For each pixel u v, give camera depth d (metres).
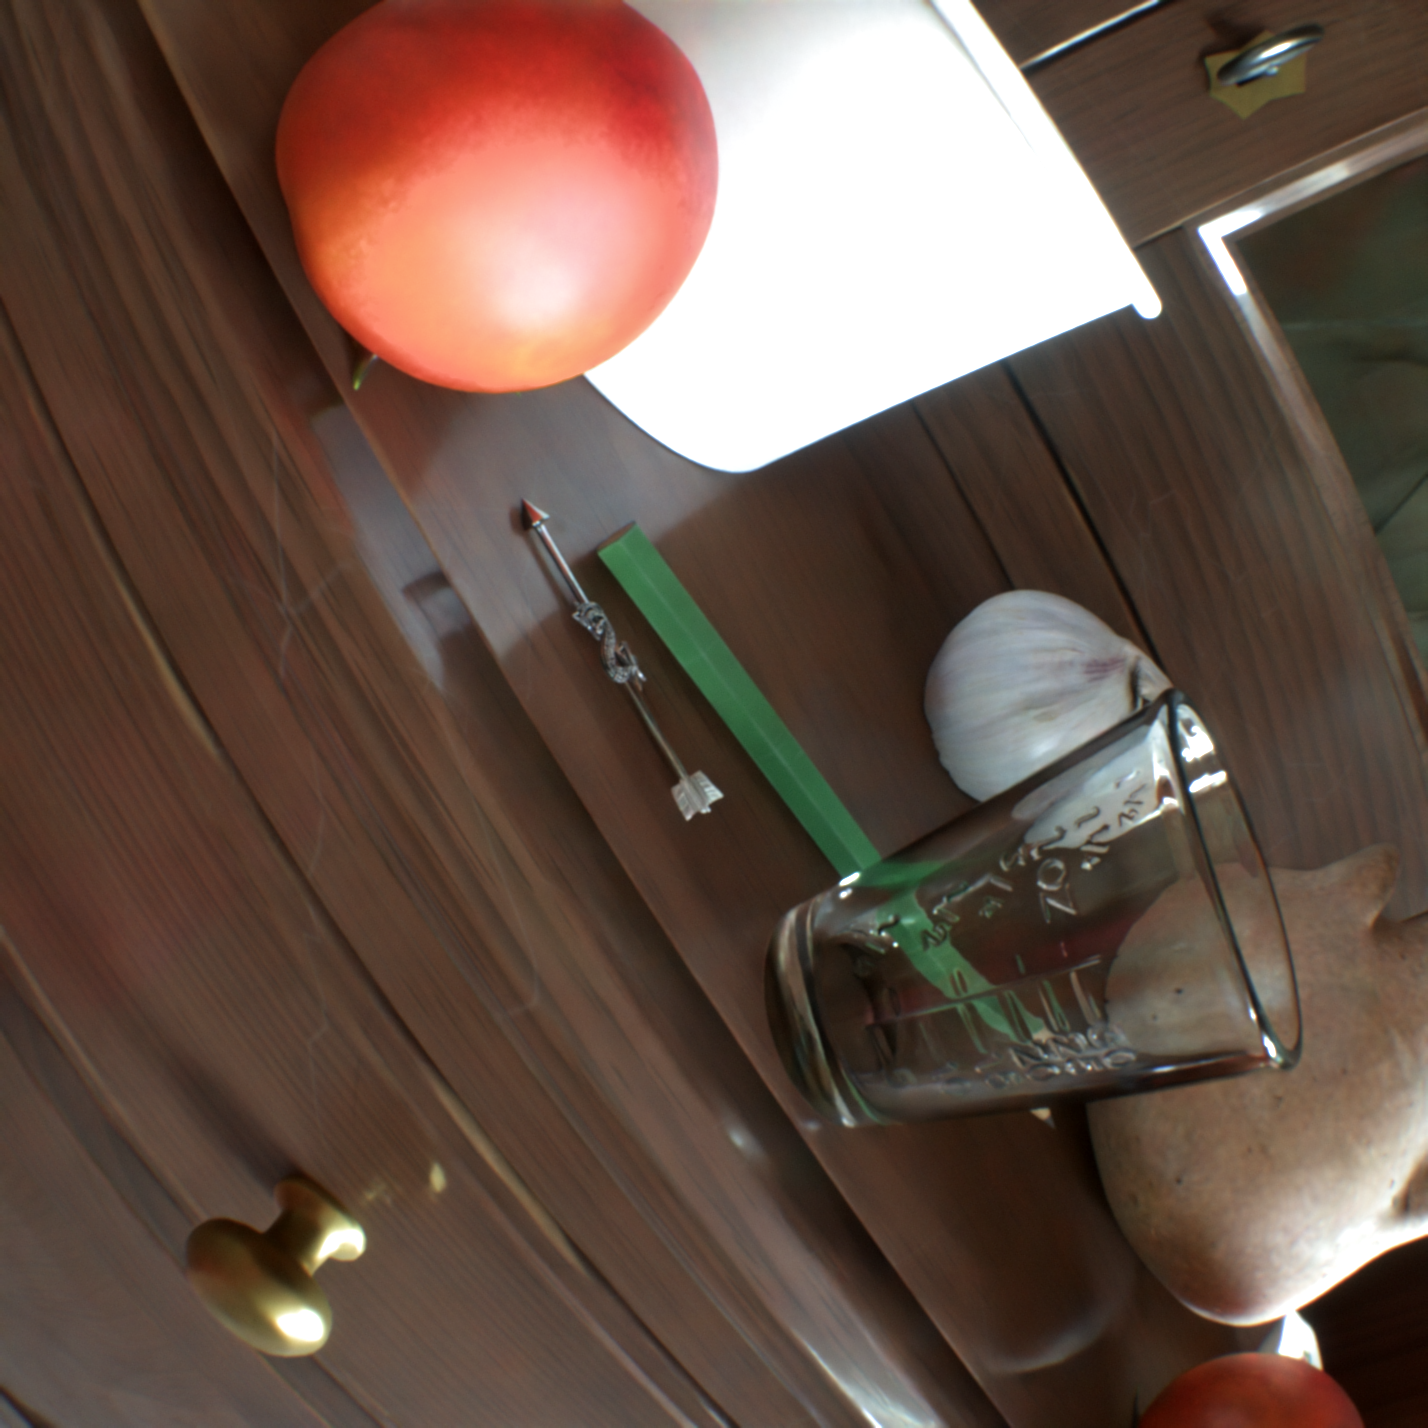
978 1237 0.174
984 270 0.155
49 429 0.150
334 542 0.119
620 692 0.152
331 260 0.112
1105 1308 0.206
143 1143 0.220
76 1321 0.328
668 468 0.188
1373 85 0.243
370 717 0.121
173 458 0.117
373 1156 0.184
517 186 0.106
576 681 0.145
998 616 0.223
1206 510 0.312
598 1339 0.182
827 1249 0.140
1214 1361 0.186
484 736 0.127
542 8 0.104
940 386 0.327
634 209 0.114
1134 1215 0.199
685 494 0.190
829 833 0.175
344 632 0.120
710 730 0.167
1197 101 0.266
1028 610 0.223
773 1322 0.137
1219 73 0.234
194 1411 0.315
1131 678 0.224
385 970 0.162
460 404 0.146
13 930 0.209
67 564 0.155
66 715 0.171
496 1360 0.201
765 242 0.155
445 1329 0.203
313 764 0.151
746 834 0.164
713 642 0.164
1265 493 0.304
